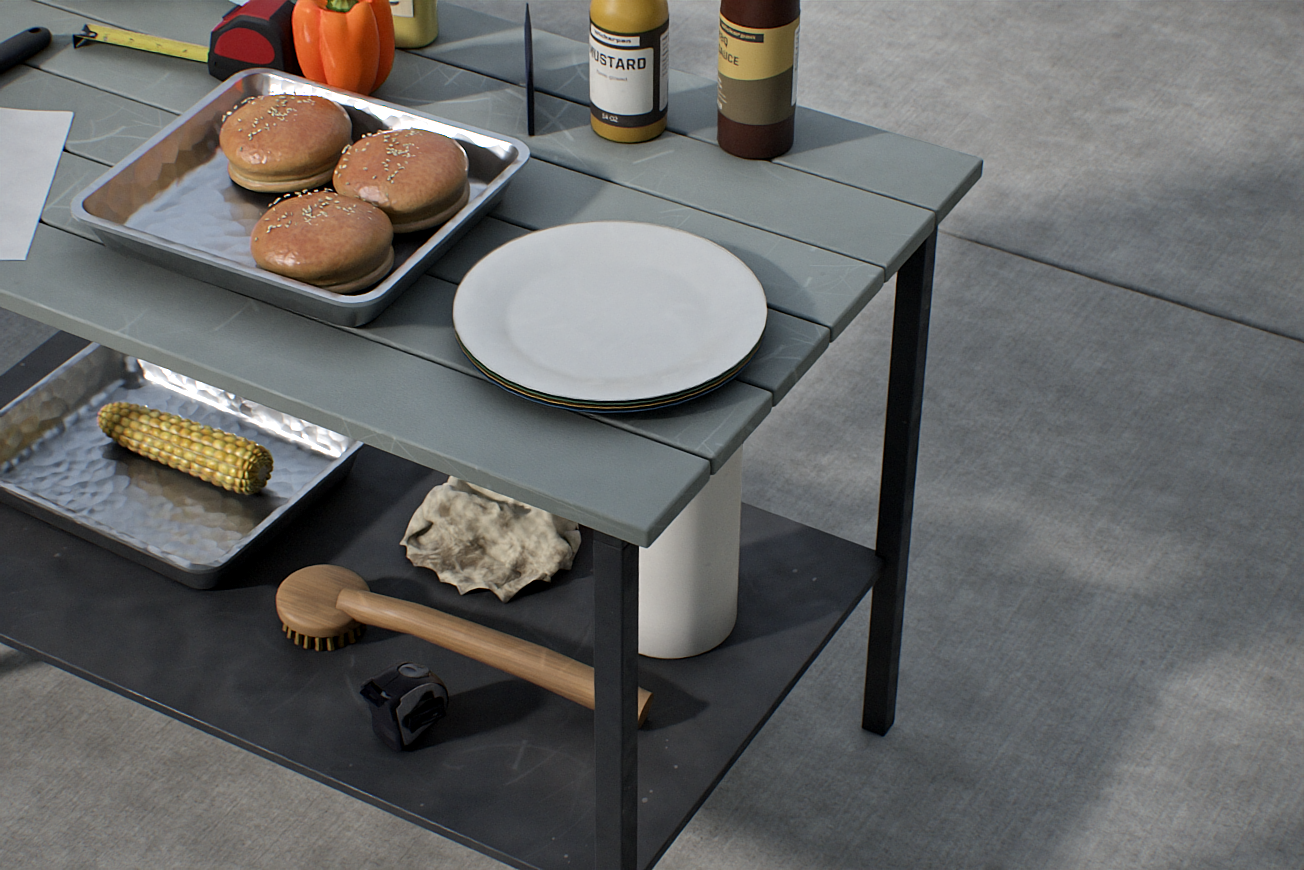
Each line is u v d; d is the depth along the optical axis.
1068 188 3.244
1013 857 2.361
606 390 1.829
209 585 2.306
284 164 2.031
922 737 2.481
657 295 1.940
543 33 2.275
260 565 2.345
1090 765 2.454
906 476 2.293
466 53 2.247
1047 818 2.400
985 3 3.616
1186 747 2.473
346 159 2.014
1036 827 2.391
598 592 1.828
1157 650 2.580
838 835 2.381
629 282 1.953
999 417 2.875
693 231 2.031
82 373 2.517
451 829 2.092
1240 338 2.996
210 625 2.281
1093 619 2.615
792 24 2.050
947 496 2.767
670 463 1.803
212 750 2.462
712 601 2.226
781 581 2.332
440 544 2.354
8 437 2.449
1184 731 2.490
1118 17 3.587
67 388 2.503
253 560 2.350
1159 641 2.590
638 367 1.869
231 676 2.231
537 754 2.159
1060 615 2.619
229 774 2.437
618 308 1.926
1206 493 2.773
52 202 2.058
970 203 3.216
